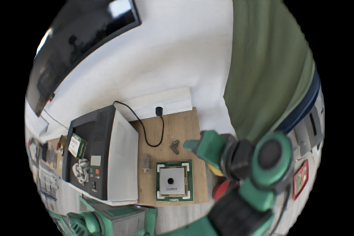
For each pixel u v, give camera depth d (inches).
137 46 12.54
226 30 10.85
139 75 16.58
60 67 7.64
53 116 20.11
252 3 3.74
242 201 3.66
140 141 22.99
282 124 9.57
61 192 47.61
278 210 23.97
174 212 40.00
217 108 25.26
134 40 11.73
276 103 5.60
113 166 13.16
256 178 3.70
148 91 19.65
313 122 5.39
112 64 13.93
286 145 2.83
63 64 7.62
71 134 15.22
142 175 19.68
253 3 3.63
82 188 10.97
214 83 19.00
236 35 8.41
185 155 20.09
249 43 6.93
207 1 7.90
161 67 15.88
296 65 2.53
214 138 7.51
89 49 8.00
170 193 15.43
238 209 3.39
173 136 22.18
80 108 20.35
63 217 8.52
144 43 12.36
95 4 4.28
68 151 13.59
